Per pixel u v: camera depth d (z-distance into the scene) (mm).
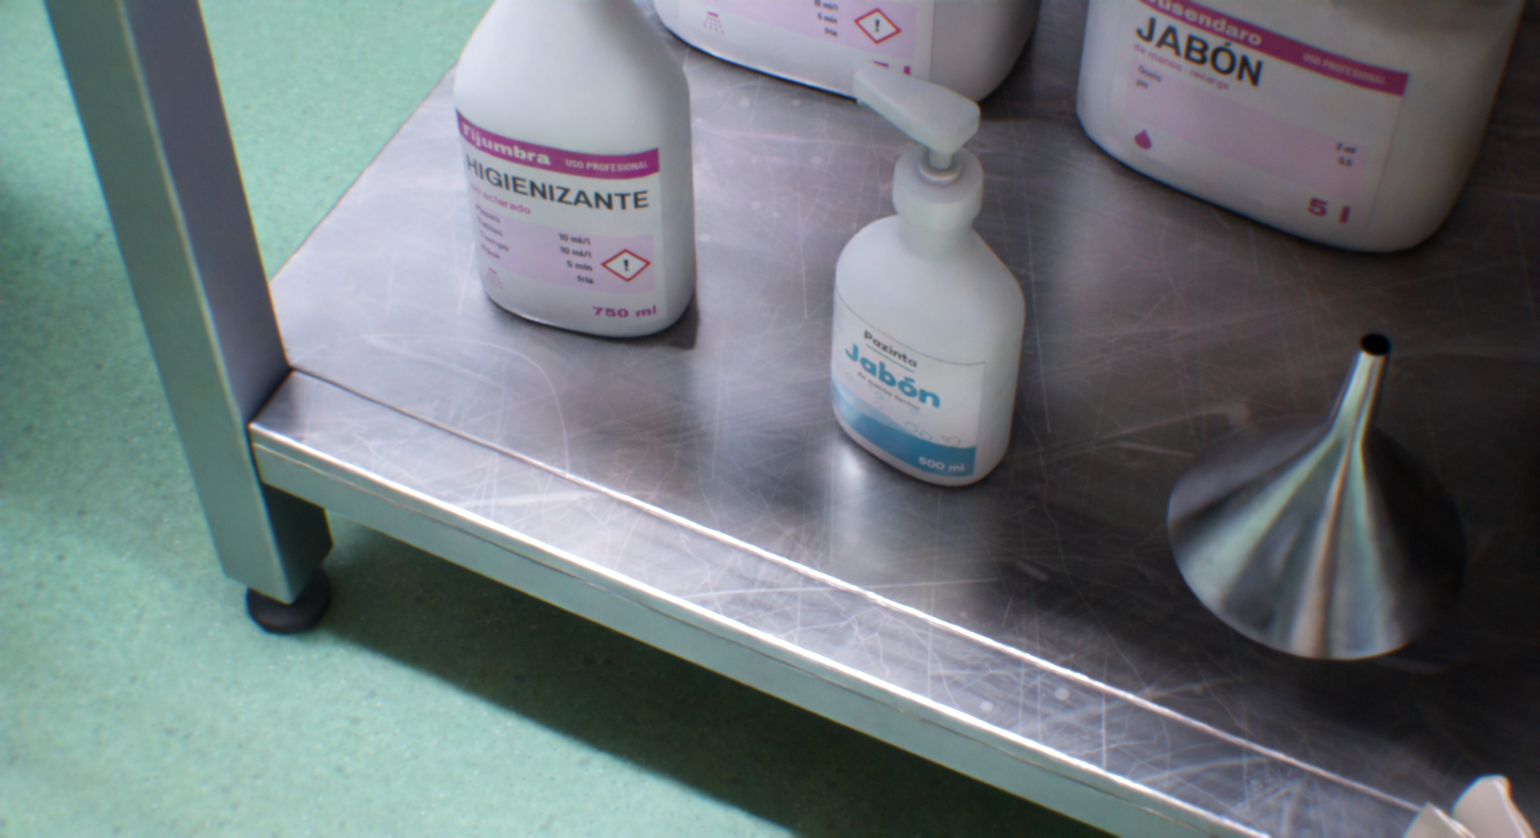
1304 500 895
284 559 1060
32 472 1178
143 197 879
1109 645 911
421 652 1109
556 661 1106
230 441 990
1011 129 1096
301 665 1104
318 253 1045
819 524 949
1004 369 910
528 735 1080
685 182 962
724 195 1068
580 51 895
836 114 1103
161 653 1108
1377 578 898
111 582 1135
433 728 1082
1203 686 898
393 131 1338
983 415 923
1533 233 1054
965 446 935
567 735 1080
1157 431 980
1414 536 904
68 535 1153
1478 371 1001
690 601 924
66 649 1109
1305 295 1029
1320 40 960
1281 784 870
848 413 962
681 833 1047
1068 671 903
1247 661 905
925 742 913
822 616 920
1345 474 887
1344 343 1011
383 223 1057
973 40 1068
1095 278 1036
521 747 1076
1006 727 887
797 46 1093
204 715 1086
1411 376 999
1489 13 967
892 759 1072
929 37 1062
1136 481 963
